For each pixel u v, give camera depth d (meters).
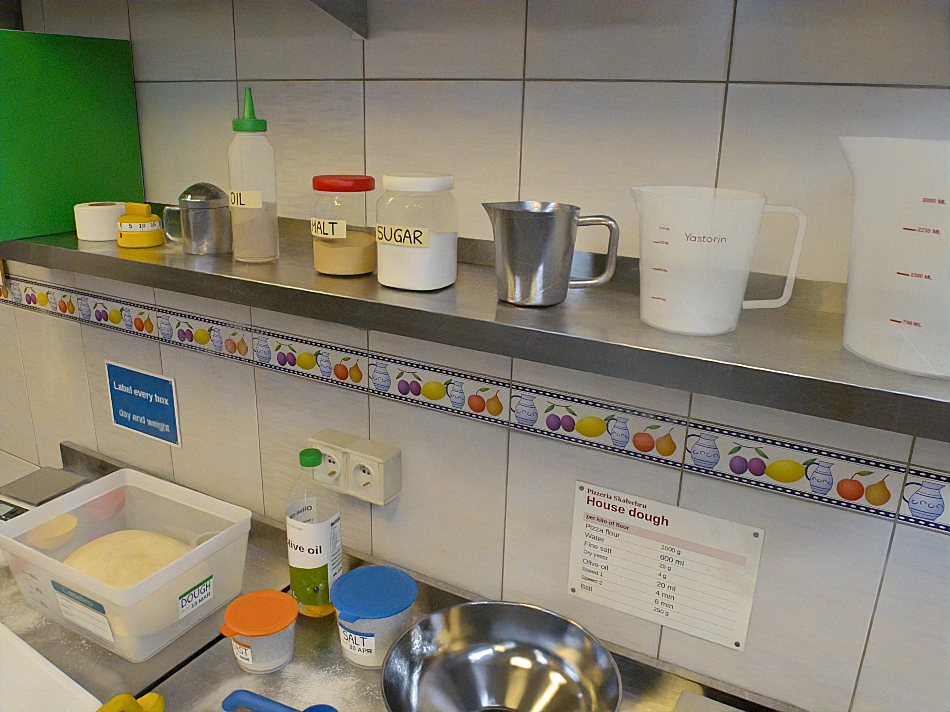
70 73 1.207
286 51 1.141
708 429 0.963
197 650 1.151
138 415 1.564
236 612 1.117
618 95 0.912
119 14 1.301
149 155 1.353
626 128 0.917
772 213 0.859
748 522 0.967
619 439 1.029
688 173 0.894
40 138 1.184
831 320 0.816
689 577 1.025
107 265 1.072
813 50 0.795
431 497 1.224
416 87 1.046
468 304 0.842
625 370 0.716
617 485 1.049
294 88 1.152
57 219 1.233
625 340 0.723
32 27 1.431
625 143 0.922
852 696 0.957
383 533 1.299
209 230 1.073
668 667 1.055
